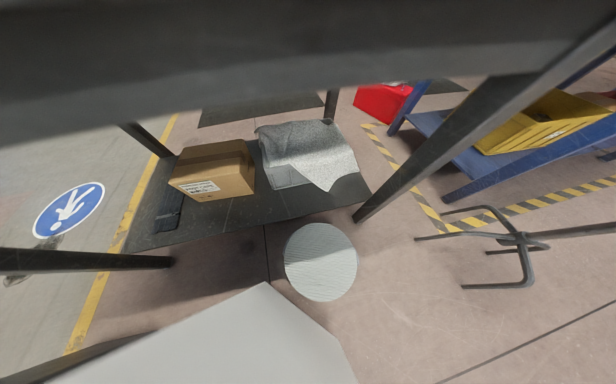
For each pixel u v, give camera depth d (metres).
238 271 0.677
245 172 0.569
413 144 1.118
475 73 0.136
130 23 0.066
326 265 0.442
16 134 0.092
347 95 1.569
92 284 0.650
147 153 1.153
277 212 0.605
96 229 0.803
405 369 0.488
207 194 0.591
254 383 0.165
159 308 0.600
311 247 0.472
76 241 0.766
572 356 0.481
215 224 0.583
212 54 0.085
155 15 0.067
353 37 0.093
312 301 0.608
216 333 0.198
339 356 0.377
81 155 1.178
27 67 0.069
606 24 0.112
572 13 0.104
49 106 0.085
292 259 0.454
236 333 0.223
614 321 0.525
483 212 0.798
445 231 0.747
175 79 0.091
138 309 0.598
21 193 0.970
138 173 1.034
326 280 0.422
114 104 0.093
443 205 0.830
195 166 0.518
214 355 0.166
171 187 0.677
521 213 0.787
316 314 0.584
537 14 0.101
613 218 0.753
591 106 0.647
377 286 0.629
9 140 0.094
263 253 0.719
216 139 1.213
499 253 0.625
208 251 0.728
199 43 0.079
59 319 0.578
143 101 0.097
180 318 0.582
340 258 0.453
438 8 0.088
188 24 0.072
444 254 0.688
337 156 0.531
